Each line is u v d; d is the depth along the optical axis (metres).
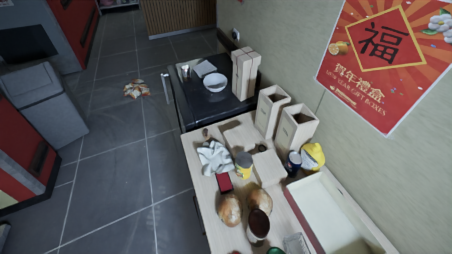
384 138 0.637
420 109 0.533
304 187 0.839
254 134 1.058
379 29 0.573
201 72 1.445
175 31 3.831
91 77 2.854
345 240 0.705
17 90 1.583
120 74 2.892
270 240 0.708
